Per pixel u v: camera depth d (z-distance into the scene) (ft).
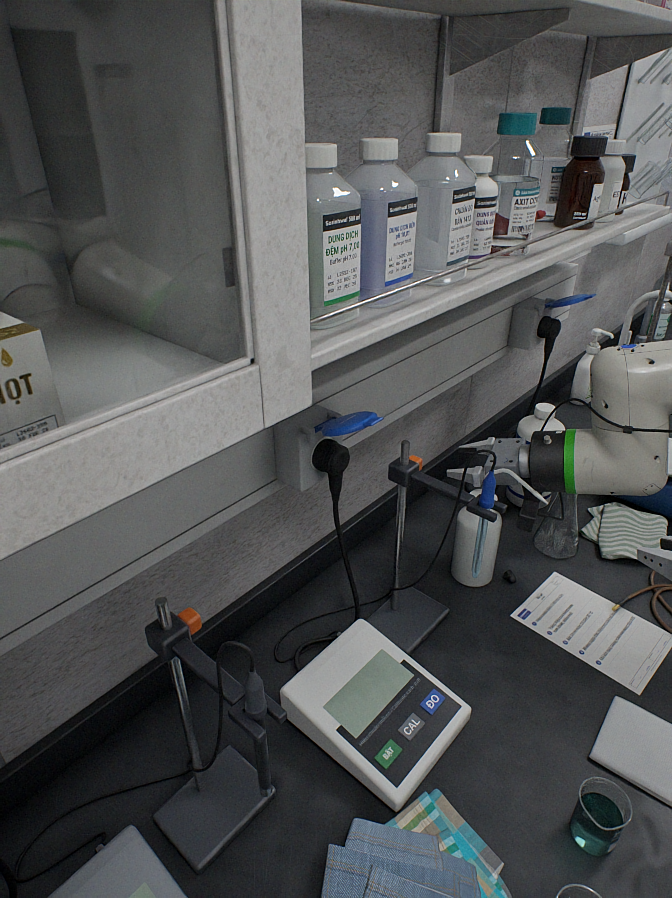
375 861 2.127
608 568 3.505
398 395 3.210
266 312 1.137
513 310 3.912
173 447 1.081
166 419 1.047
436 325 3.362
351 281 1.977
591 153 3.184
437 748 2.446
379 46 2.478
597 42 3.792
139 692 2.645
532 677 2.857
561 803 2.353
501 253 2.497
